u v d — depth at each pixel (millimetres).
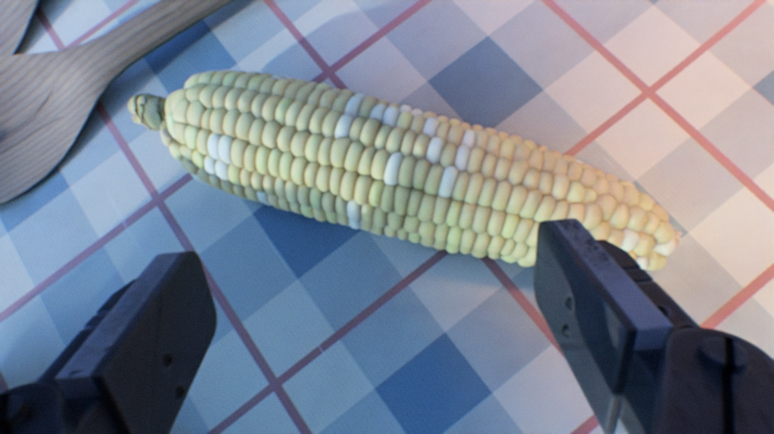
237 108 148
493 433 156
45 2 225
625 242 135
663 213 138
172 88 205
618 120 177
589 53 185
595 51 185
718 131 171
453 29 195
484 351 163
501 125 182
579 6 190
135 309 76
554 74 185
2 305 190
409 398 162
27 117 205
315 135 141
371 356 167
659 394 52
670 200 168
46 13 223
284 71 200
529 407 157
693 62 179
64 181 200
